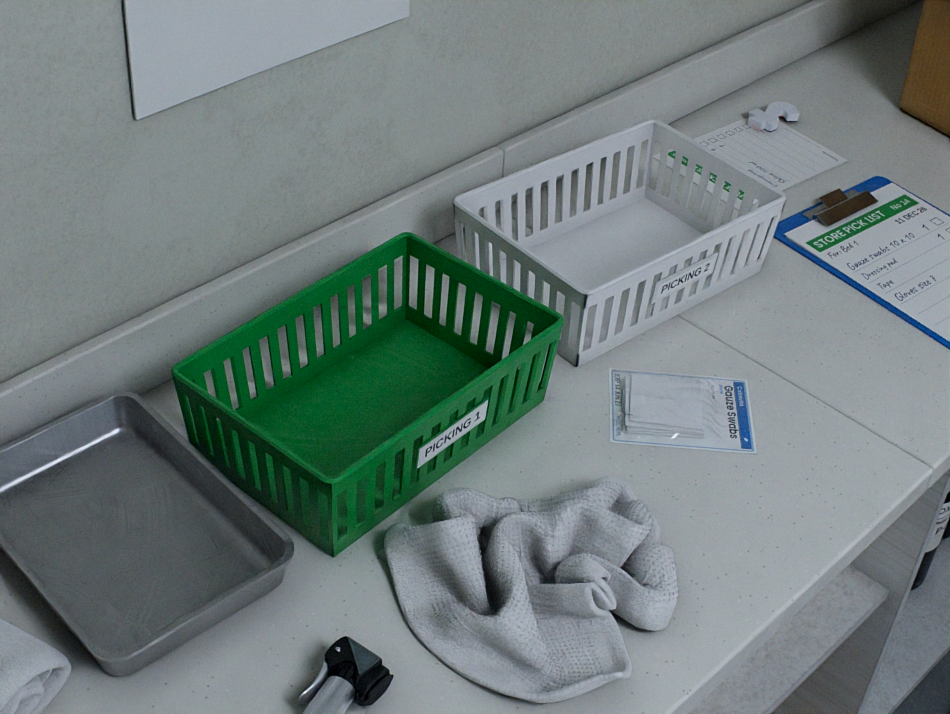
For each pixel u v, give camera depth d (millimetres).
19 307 1175
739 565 1177
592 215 1574
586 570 1097
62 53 1080
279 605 1118
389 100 1393
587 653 1089
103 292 1239
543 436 1293
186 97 1188
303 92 1299
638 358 1391
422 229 1503
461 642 1082
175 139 1212
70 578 1124
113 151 1168
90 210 1181
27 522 1171
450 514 1134
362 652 1048
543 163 1480
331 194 1400
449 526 1110
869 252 1557
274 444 1118
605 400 1338
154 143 1197
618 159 1695
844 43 1998
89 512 1184
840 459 1288
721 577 1165
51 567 1132
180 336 1310
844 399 1357
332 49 1299
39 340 1210
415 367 1357
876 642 1757
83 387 1248
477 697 1056
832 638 1635
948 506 2072
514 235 1552
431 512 1209
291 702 1043
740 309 1465
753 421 1325
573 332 1413
